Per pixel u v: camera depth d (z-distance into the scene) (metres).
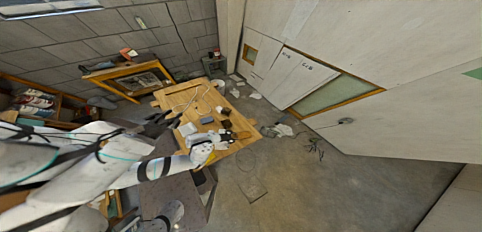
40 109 1.069
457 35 0.468
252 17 1.203
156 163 0.367
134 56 1.194
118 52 1.228
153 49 1.358
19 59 0.958
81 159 0.215
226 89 1.978
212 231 0.974
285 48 1.115
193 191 0.627
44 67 1.073
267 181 1.183
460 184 1.112
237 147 0.687
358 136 1.063
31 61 1.000
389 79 0.692
